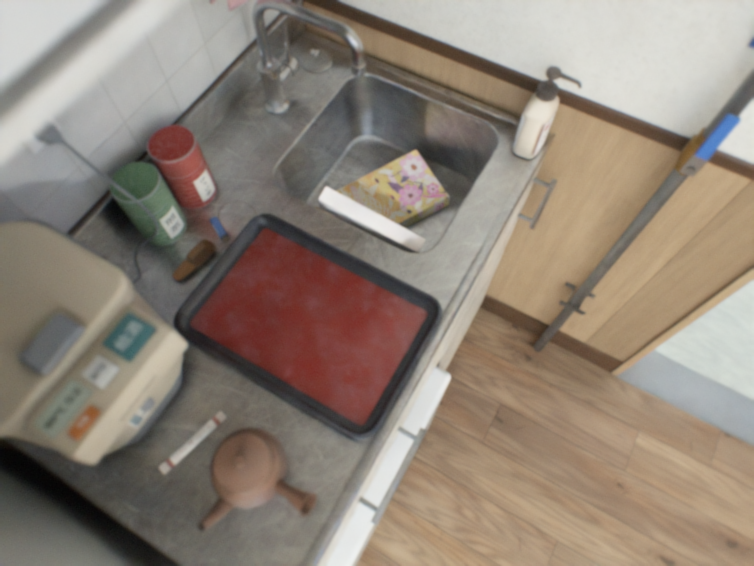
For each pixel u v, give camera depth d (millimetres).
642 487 1535
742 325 1753
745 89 736
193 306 843
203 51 905
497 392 1655
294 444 761
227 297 854
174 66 863
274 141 1001
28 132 292
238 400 788
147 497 730
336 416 771
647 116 910
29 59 273
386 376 798
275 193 950
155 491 733
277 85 977
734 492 1529
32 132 294
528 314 1669
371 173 1118
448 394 1652
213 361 814
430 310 842
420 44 1028
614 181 1062
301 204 939
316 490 734
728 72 785
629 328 1446
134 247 901
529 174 966
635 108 910
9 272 601
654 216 1081
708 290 1172
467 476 1547
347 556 944
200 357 817
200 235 912
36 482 819
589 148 1028
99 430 545
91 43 302
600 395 1651
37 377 548
